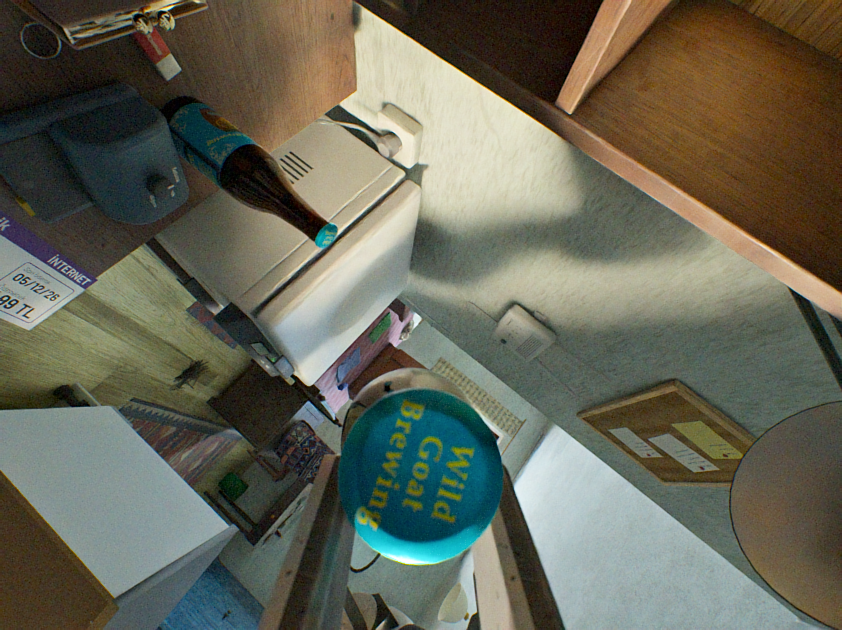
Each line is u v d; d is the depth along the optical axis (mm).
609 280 694
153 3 327
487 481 79
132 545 1200
